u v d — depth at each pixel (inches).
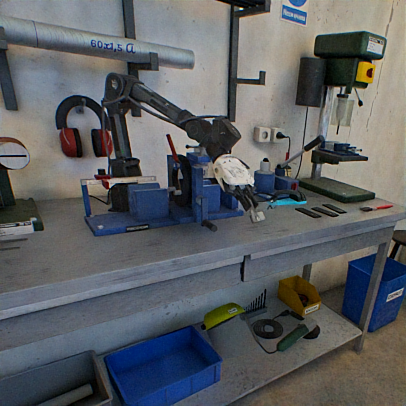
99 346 62.30
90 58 44.56
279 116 66.61
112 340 63.49
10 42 34.36
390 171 98.00
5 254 32.31
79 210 44.98
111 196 45.60
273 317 76.23
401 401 65.80
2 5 37.80
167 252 36.24
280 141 66.80
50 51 41.83
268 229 45.72
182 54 43.85
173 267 35.42
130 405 46.98
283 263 48.39
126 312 35.85
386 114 86.64
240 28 55.08
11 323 29.31
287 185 61.23
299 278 84.64
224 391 55.90
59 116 43.27
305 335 70.26
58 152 46.50
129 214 43.34
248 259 43.80
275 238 43.16
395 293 83.31
